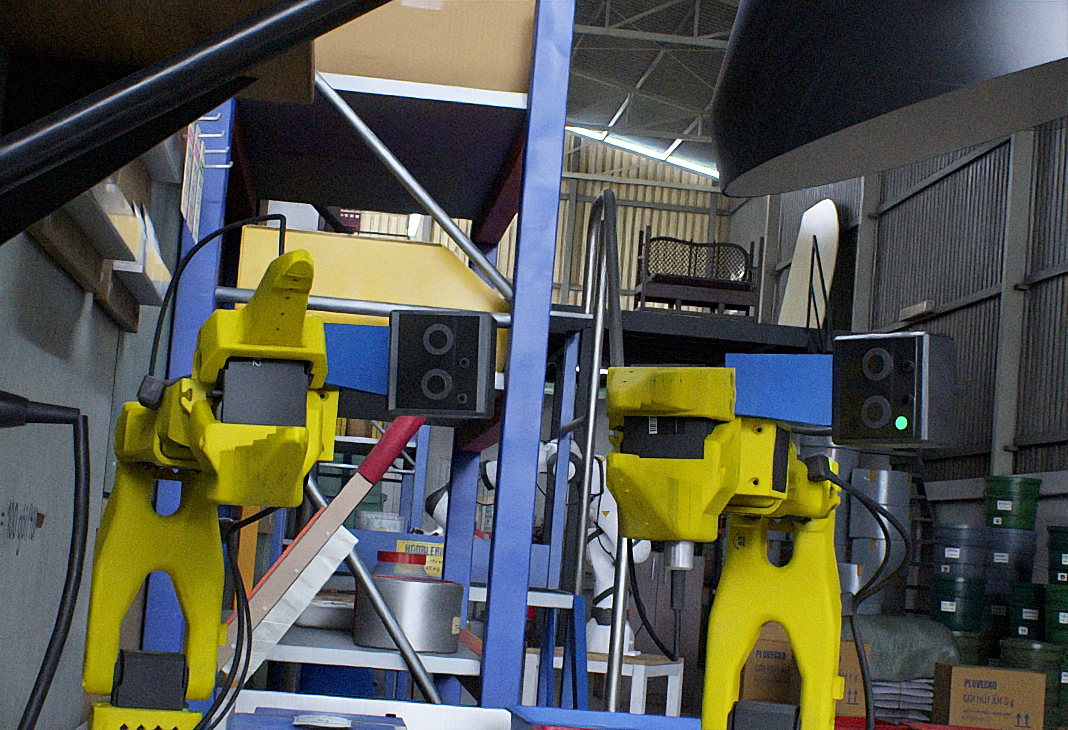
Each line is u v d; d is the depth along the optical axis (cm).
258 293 75.6
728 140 50.7
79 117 48.9
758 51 49.3
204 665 101.4
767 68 48.8
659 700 1519.9
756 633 101.9
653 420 78.0
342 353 81.5
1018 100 58.4
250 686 700.8
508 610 242.1
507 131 266.0
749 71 49.4
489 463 645.0
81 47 112.9
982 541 1420.9
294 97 121.2
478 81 256.0
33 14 106.3
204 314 241.0
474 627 1027.9
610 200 438.6
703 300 2055.3
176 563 101.2
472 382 83.3
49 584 153.9
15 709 141.9
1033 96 58.2
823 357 80.4
